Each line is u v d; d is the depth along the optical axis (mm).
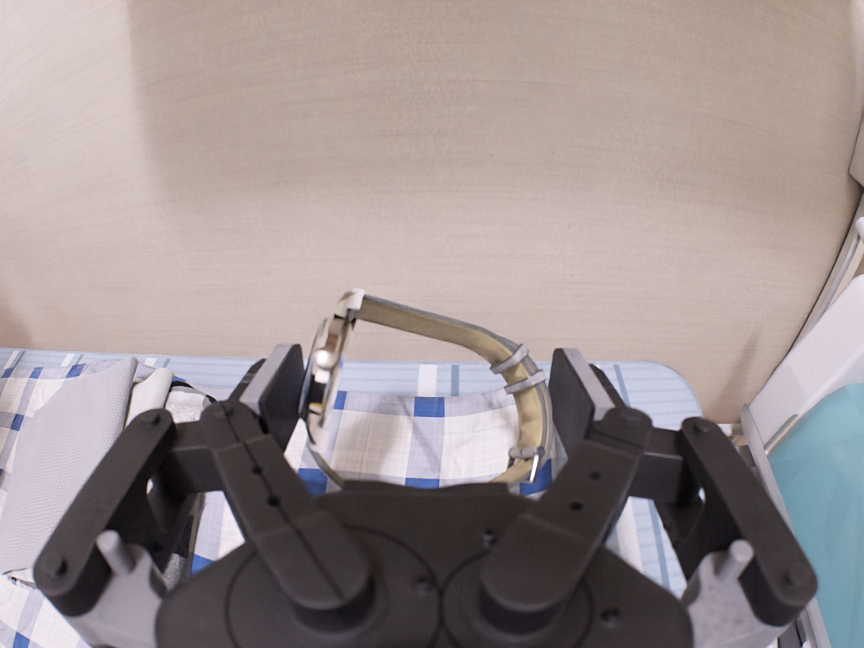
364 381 241
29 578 121
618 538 170
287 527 59
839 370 143
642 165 233
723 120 203
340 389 237
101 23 170
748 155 214
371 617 52
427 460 204
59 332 376
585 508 65
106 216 275
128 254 300
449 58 202
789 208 232
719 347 328
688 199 243
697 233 259
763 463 185
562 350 134
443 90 215
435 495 77
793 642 121
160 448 84
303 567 51
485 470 198
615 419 97
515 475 134
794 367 172
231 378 244
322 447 117
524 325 327
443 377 241
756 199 234
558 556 54
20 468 166
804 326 298
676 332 320
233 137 236
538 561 53
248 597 53
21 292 337
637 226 262
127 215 275
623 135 222
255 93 217
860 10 113
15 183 245
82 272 314
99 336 373
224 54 199
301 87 216
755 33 159
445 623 52
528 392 144
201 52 196
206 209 272
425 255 291
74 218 275
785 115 189
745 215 243
